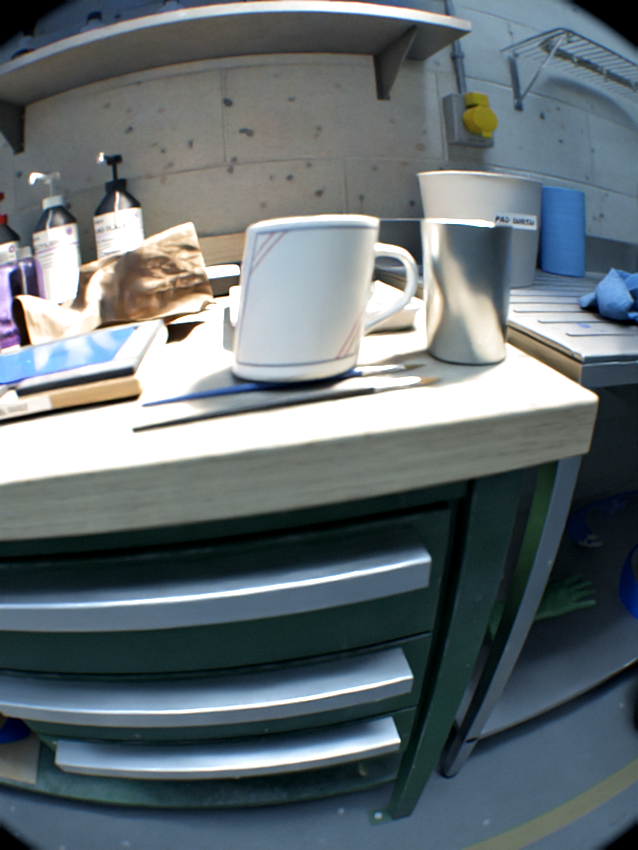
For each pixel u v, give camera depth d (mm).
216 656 322
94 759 350
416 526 297
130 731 361
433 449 235
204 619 256
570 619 853
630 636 762
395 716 415
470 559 320
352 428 224
